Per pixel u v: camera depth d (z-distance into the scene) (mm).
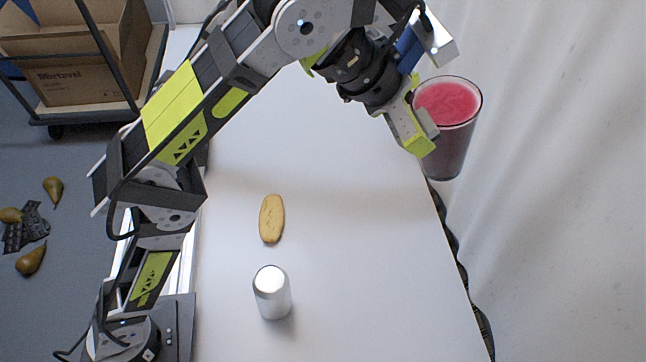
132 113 1951
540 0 523
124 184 364
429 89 532
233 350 735
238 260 850
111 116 1937
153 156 349
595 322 467
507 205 658
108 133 2089
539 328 576
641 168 404
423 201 950
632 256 407
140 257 563
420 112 449
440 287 813
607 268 442
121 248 822
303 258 854
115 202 368
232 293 804
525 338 616
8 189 1854
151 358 655
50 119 1922
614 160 436
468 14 715
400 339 748
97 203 395
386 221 914
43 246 1641
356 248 869
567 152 489
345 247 871
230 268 839
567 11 488
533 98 567
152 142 370
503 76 635
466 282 1215
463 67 750
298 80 1243
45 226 1709
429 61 943
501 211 678
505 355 681
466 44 729
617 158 432
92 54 1655
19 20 1883
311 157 1038
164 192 398
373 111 454
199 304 789
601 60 439
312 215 924
